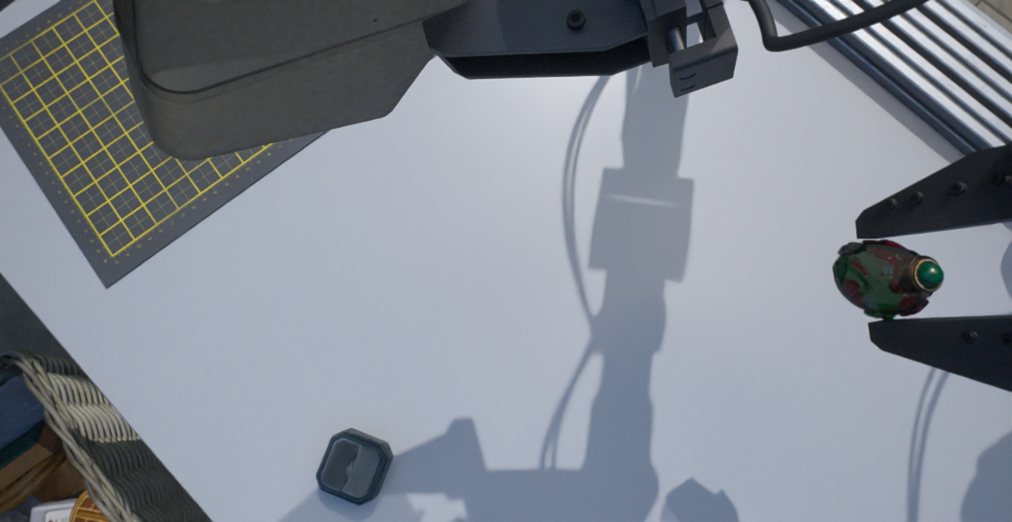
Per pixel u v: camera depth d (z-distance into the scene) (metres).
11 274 0.569
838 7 0.606
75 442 0.995
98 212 0.580
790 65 0.620
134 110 0.601
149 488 1.105
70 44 0.616
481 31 0.206
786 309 0.569
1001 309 0.570
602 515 0.530
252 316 0.563
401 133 0.601
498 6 0.205
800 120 0.608
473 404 0.549
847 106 0.611
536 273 0.574
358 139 0.599
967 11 0.601
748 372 0.556
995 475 0.540
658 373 0.556
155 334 0.559
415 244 0.578
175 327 0.560
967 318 0.288
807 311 0.568
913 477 0.539
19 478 1.218
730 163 0.598
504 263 0.575
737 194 0.591
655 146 0.600
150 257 0.573
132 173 0.588
